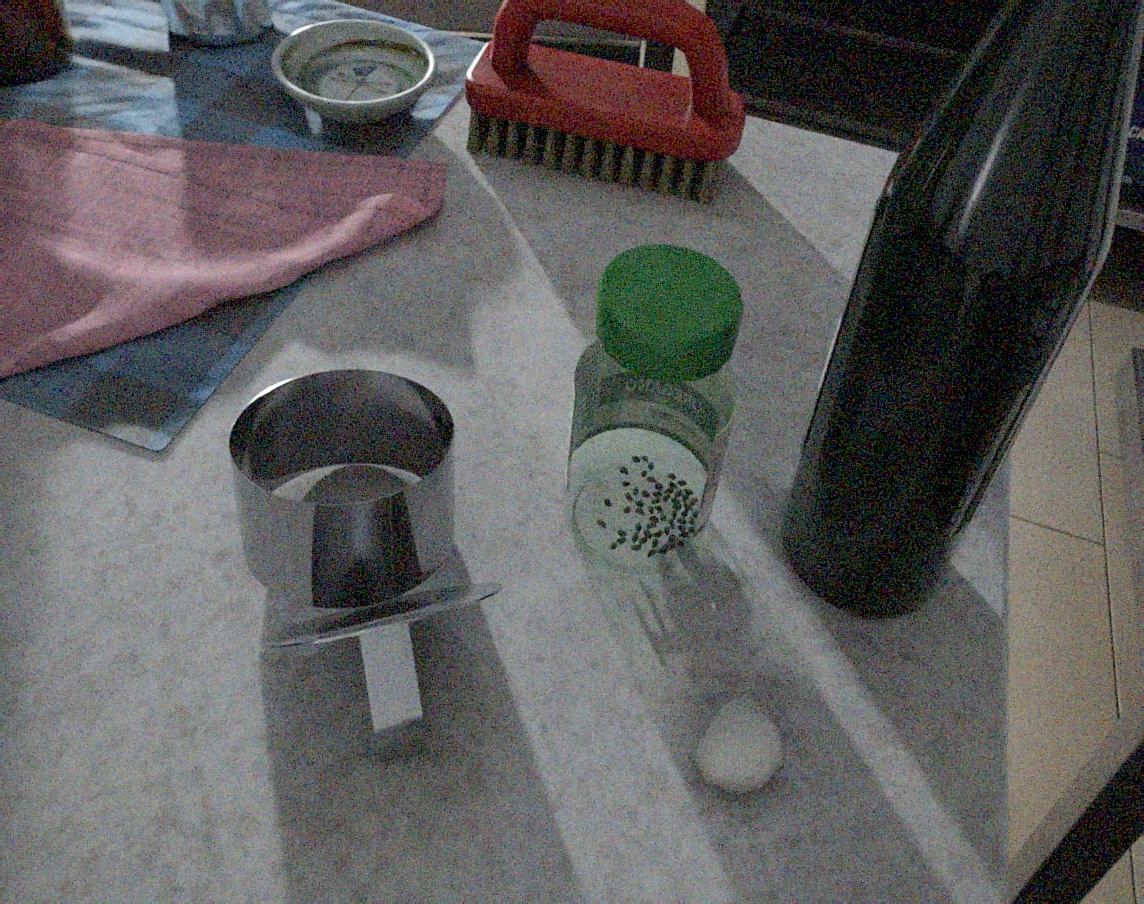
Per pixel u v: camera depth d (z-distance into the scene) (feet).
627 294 1.075
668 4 1.701
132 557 1.214
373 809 1.030
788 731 1.126
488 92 1.794
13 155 1.729
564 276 1.653
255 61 2.033
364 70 1.975
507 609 1.205
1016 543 5.315
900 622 1.239
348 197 1.739
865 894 1.014
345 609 1.187
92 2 2.134
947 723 1.151
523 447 1.386
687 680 1.159
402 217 1.651
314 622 1.090
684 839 1.035
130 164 1.742
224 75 1.984
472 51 2.131
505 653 1.164
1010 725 4.585
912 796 1.088
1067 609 5.052
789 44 7.432
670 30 1.705
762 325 1.607
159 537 1.237
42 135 1.766
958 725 1.150
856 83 7.097
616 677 1.154
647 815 1.048
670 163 1.801
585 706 1.126
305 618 1.175
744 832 1.045
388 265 1.635
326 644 1.154
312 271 1.603
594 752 1.090
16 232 1.516
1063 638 4.931
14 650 1.122
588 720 1.115
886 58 7.387
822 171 1.935
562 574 1.246
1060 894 2.012
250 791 1.034
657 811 1.052
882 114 6.824
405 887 0.982
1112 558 5.299
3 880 0.963
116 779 1.033
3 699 1.083
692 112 1.788
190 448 1.337
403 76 1.975
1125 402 5.453
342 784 1.045
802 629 1.220
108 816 1.008
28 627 1.142
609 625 1.201
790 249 1.754
